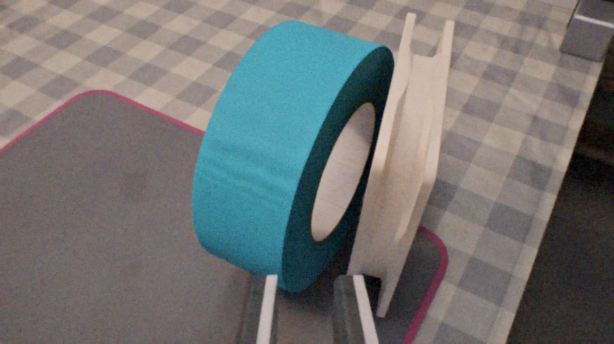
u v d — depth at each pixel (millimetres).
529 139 397
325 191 316
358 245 248
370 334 135
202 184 234
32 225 338
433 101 234
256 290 157
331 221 304
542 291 1187
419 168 227
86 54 470
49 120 406
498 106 423
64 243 328
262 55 235
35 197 354
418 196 215
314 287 308
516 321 1137
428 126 229
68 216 343
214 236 248
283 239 225
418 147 230
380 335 288
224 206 233
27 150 384
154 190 358
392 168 231
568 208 1349
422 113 234
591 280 1207
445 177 371
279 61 232
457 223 343
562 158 384
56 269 316
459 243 332
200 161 232
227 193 230
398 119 232
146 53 471
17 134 399
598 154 1219
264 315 144
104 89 436
